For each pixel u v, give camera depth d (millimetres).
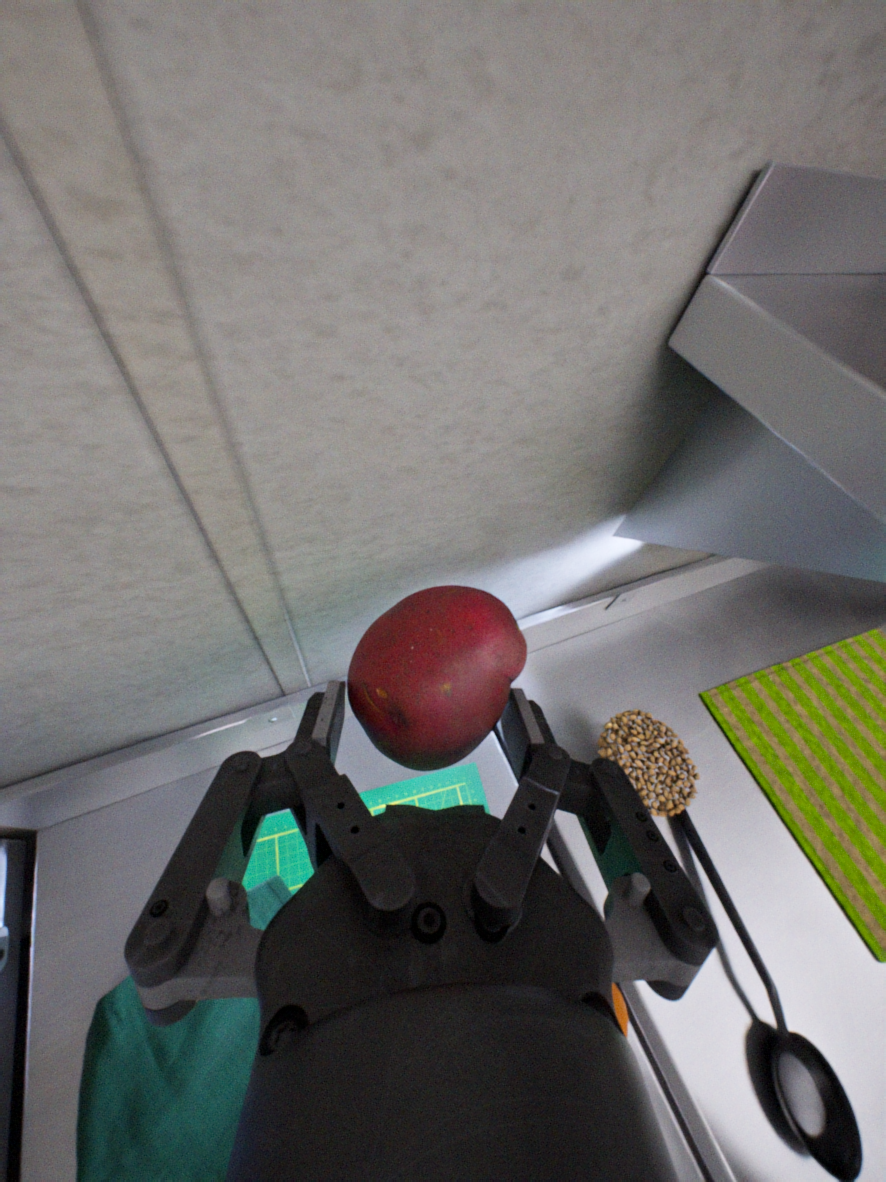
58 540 191
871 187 202
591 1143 56
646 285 206
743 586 742
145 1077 322
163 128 109
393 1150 53
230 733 409
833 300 214
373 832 111
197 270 135
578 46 128
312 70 112
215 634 296
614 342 227
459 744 165
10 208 110
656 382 267
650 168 164
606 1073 64
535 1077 59
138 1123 309
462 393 214
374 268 154
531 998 68
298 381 176
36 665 250
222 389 167
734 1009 416
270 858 425
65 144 105
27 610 216
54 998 353
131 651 275
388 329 174
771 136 172
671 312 226
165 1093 318
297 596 298
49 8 91
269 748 483
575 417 263
